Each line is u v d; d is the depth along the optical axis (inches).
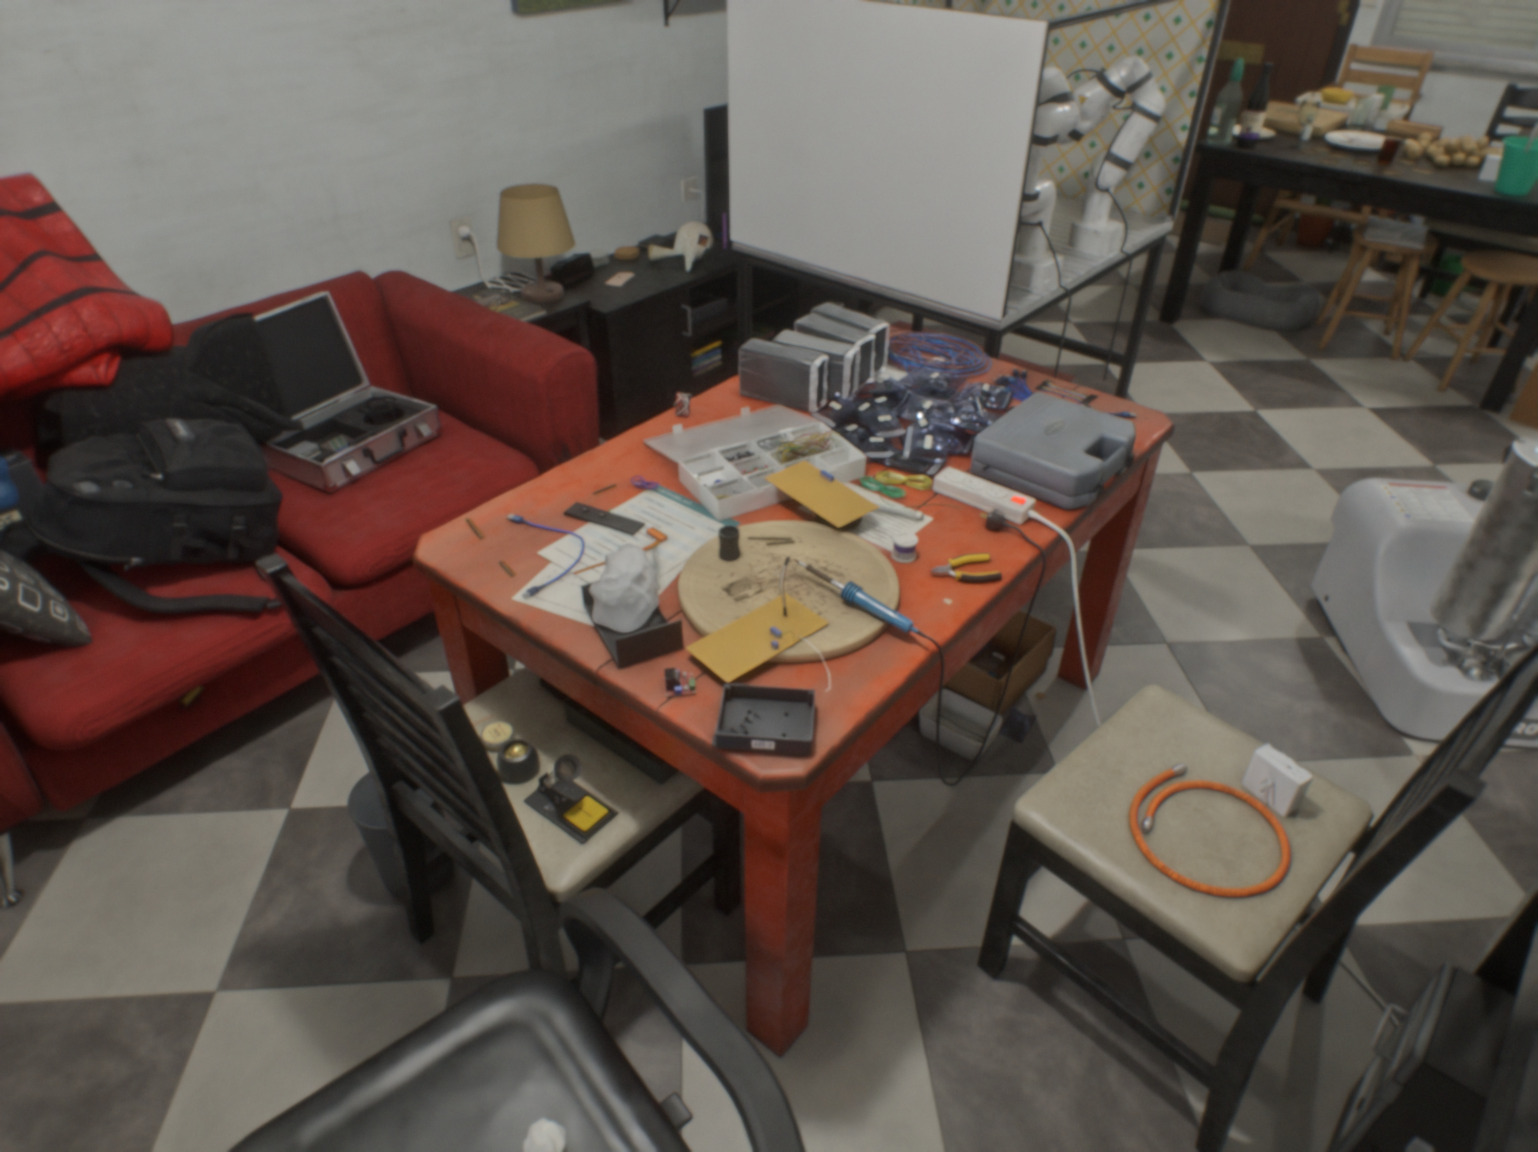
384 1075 48.50
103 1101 66.49
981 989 73.43
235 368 96.39
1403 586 97.78
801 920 61.50
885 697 56.61
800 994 66.88
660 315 133.74
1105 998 65.64
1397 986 73.87
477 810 56.11
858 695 56.51
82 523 77.60
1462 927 77.91
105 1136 64.71
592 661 58.65
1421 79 176.61
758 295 154.15
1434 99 189.71
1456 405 149.85
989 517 69.39
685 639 60.32
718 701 56.03
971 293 104.16
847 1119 65.92
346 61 105.70
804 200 113.01
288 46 100.89
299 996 72.58
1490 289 145.84
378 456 99.32
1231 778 65.72
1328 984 71.79
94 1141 64.46
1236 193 219.92
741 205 119.53
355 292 110.80
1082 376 156.92
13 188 87.38
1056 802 64.04
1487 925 78.07
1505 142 134.38
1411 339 169.51
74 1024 70.75
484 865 61.87
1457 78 186.07
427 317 108.92
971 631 65.71
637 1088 48.38
